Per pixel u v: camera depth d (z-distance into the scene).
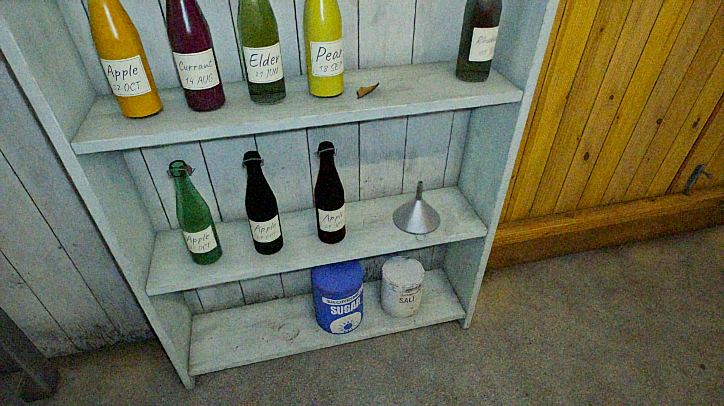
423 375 1.173
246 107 0.750
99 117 0.725
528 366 1.192
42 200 0.911
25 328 1.128
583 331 1.279
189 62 0.675
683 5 1.041
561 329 1.285
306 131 0.996
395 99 0.771
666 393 1.129
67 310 1.123
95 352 1.236
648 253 1.531
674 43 1.107
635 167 1.380
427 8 0.847
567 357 1.213
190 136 0.696
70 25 0.723
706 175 1.434
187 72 0.686
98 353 1.234
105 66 0.659
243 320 1.225
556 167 1.293
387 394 1.132
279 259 0.950
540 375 1.171
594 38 1.040
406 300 1.175
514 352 1.226
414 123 1.011
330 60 0.727
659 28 1.066
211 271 0.924
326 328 1.183
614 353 1.221
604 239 1.514
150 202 0.977
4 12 0.541
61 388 1.152
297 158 0.996
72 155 0.667
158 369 1.193
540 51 0.748
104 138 0.669
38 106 0.611
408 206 1.023
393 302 1.191
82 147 0.665
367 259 1.277
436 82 0.829
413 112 0.767
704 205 1.521
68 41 0.710
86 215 0.959
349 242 0.991
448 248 1.301
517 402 1.113
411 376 1.171
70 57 0.709
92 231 0.989
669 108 1.249
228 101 0.770
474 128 1.014
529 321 1.308
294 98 0.778
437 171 1.123
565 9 0.974
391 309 1.215
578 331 1.279
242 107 0.750
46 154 0.852
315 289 1.105
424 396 1.127
